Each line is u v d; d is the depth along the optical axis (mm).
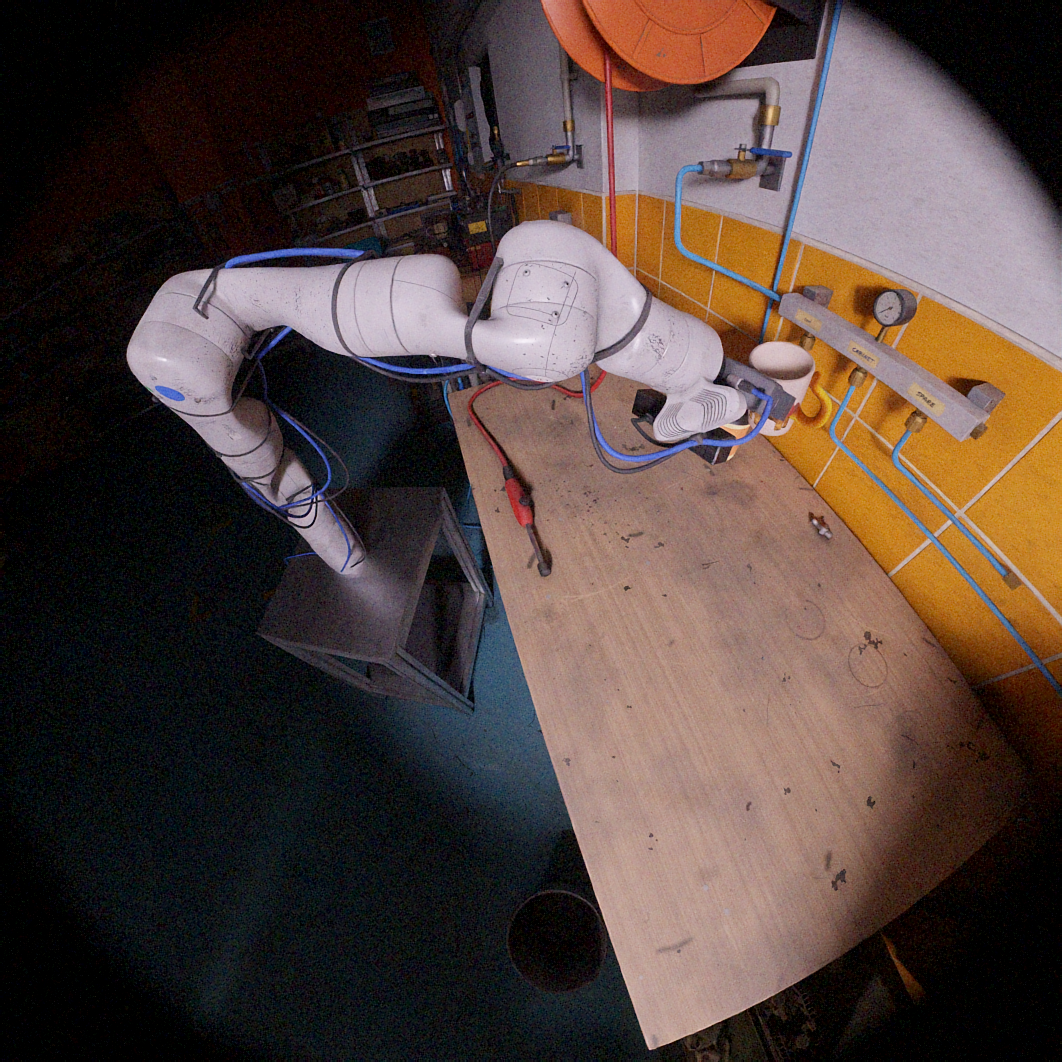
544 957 706
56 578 1949
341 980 732
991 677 334
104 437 3355
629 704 429
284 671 1386
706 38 283
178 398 251
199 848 960
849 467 516
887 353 343
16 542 2188
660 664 453
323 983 724
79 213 1942
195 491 2254
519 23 701
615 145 672
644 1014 231
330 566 847
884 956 525
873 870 267
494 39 878
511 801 1047
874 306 338
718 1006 225
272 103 2010
